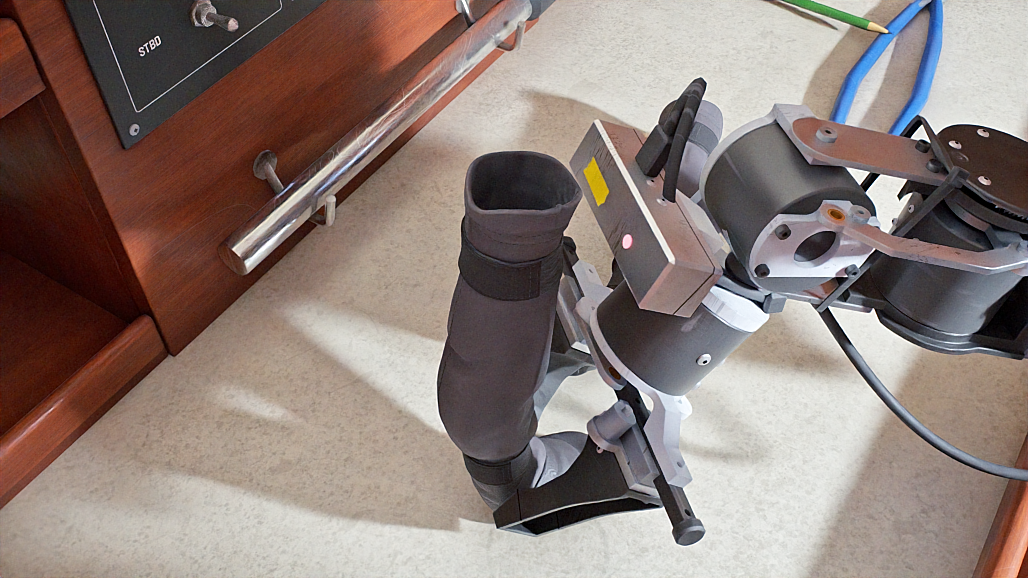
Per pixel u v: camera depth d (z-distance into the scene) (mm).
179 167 543
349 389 582
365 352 599
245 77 559
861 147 406
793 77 760
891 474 534
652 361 437
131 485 544
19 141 518
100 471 551
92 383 552
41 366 585
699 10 823
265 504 534
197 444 560
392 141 639
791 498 526
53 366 585
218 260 600
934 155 415
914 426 474
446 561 509
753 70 768
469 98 756
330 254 654
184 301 588
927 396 566
